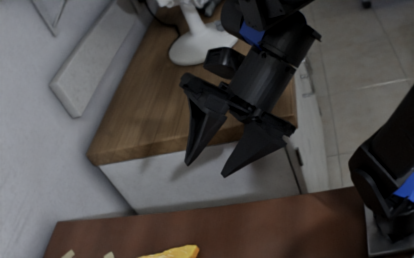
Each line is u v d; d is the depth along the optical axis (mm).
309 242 495
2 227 602
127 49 1144
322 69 2252
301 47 407
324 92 2095
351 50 2282
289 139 741
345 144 1770
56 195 753
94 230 663
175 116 825
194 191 884
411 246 417
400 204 391
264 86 415
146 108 893
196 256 547
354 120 1857
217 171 826
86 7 972
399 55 2076
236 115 447
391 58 2084
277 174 809
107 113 947
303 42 405
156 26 1249
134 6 1158
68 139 825
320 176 1183
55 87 789
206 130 412
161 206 944
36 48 770
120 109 936
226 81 851
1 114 652
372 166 373
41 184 719
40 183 717
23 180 676
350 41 2356
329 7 2777
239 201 889
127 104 941
